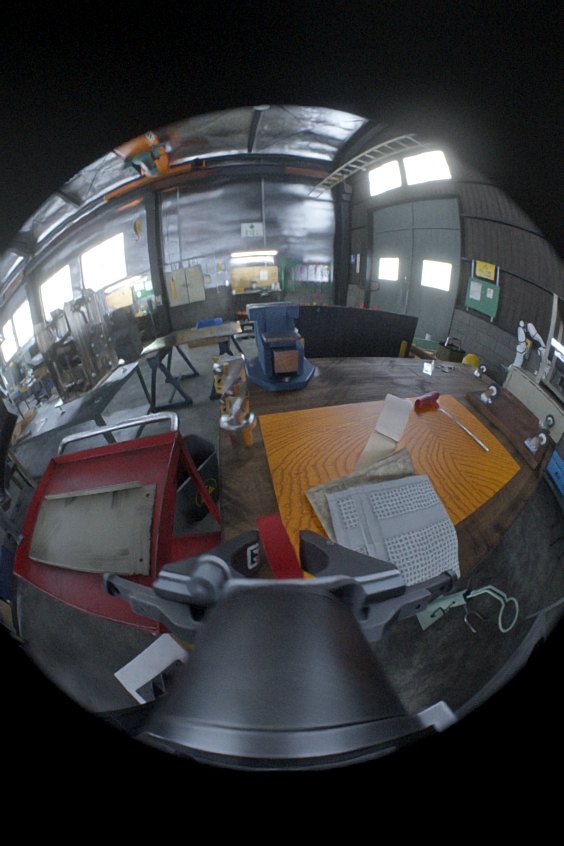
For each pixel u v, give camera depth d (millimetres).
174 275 4118
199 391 2216
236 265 4525
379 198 2155
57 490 327
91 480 365
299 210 3476
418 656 424
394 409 261
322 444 325
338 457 303
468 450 298
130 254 3242
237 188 2637
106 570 207
